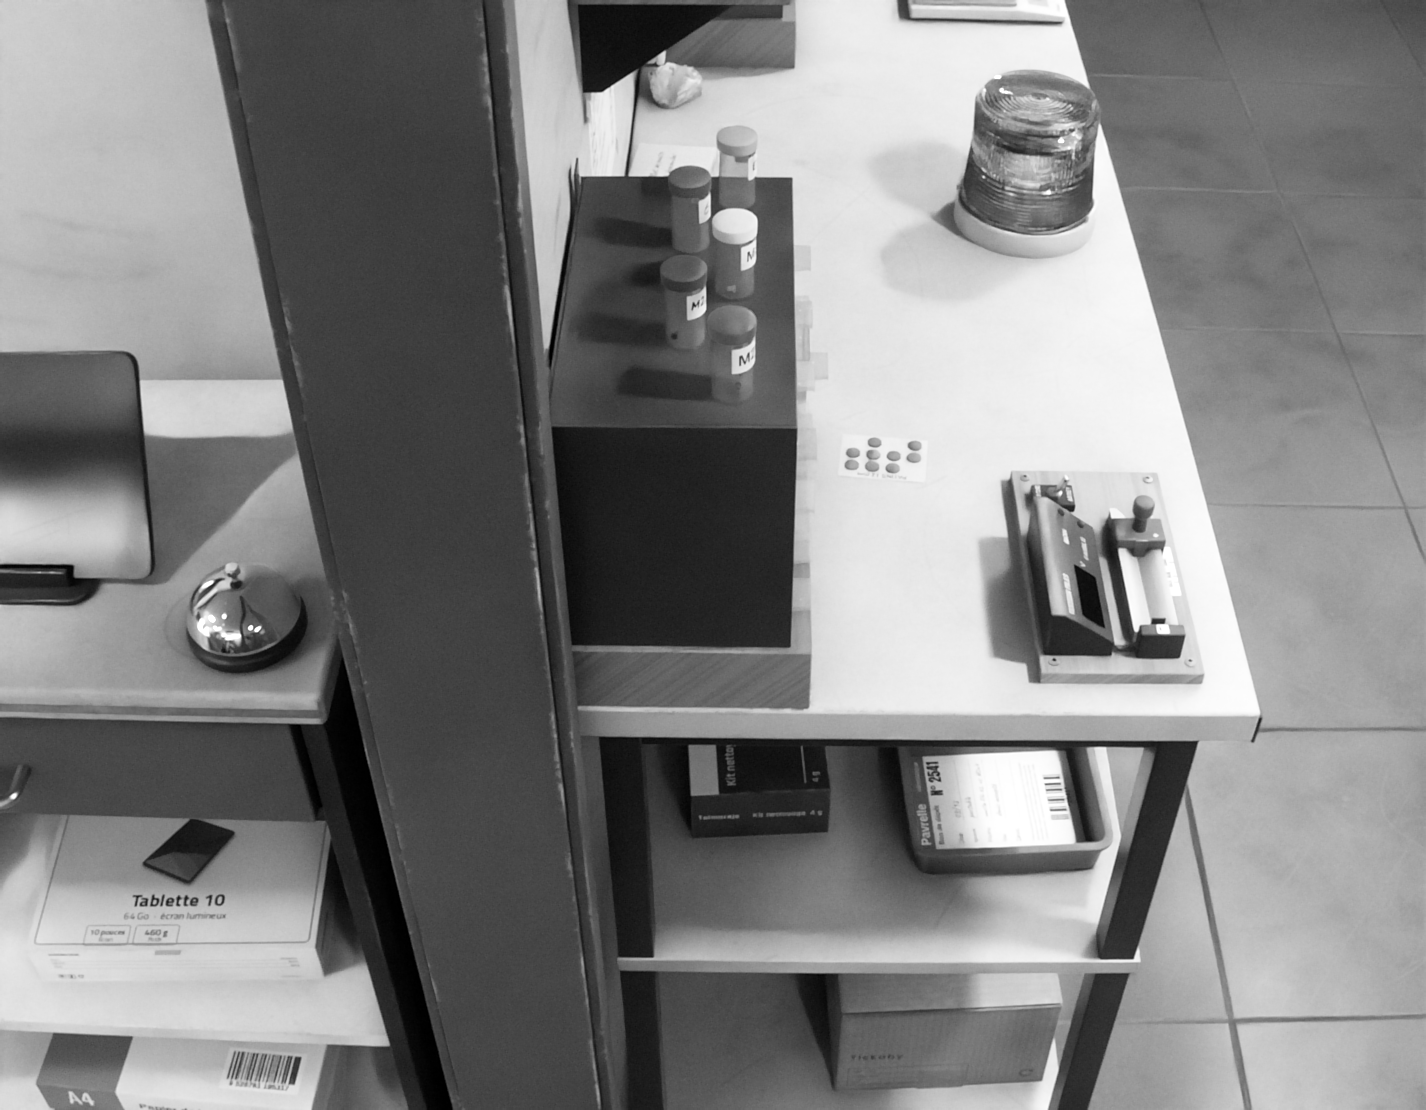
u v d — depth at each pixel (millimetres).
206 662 1165
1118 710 1173
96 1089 1697
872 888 1468
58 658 1177
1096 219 1608
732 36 1788
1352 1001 2009
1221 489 2665
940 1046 1710
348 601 1046
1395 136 3454
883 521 1308
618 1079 1686
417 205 852
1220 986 2027
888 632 1226
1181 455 1365
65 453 1190
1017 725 1181
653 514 1059
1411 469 2702
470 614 1052
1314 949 2062
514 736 1130
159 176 1284
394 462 969
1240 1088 1929
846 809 1529
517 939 1293
